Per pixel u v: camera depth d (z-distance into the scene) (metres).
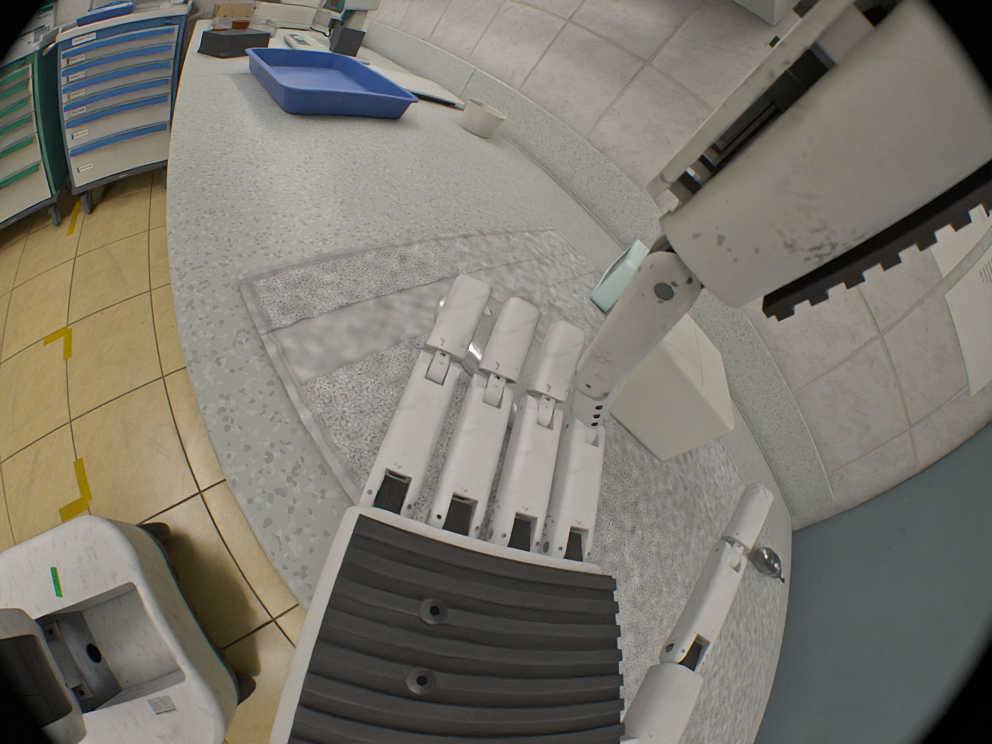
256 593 0.592
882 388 0.263
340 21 0.432
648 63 0.349
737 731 0.114
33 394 0.326
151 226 0.852
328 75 0.374
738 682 0.151
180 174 0.147
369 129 0.313
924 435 0.194
